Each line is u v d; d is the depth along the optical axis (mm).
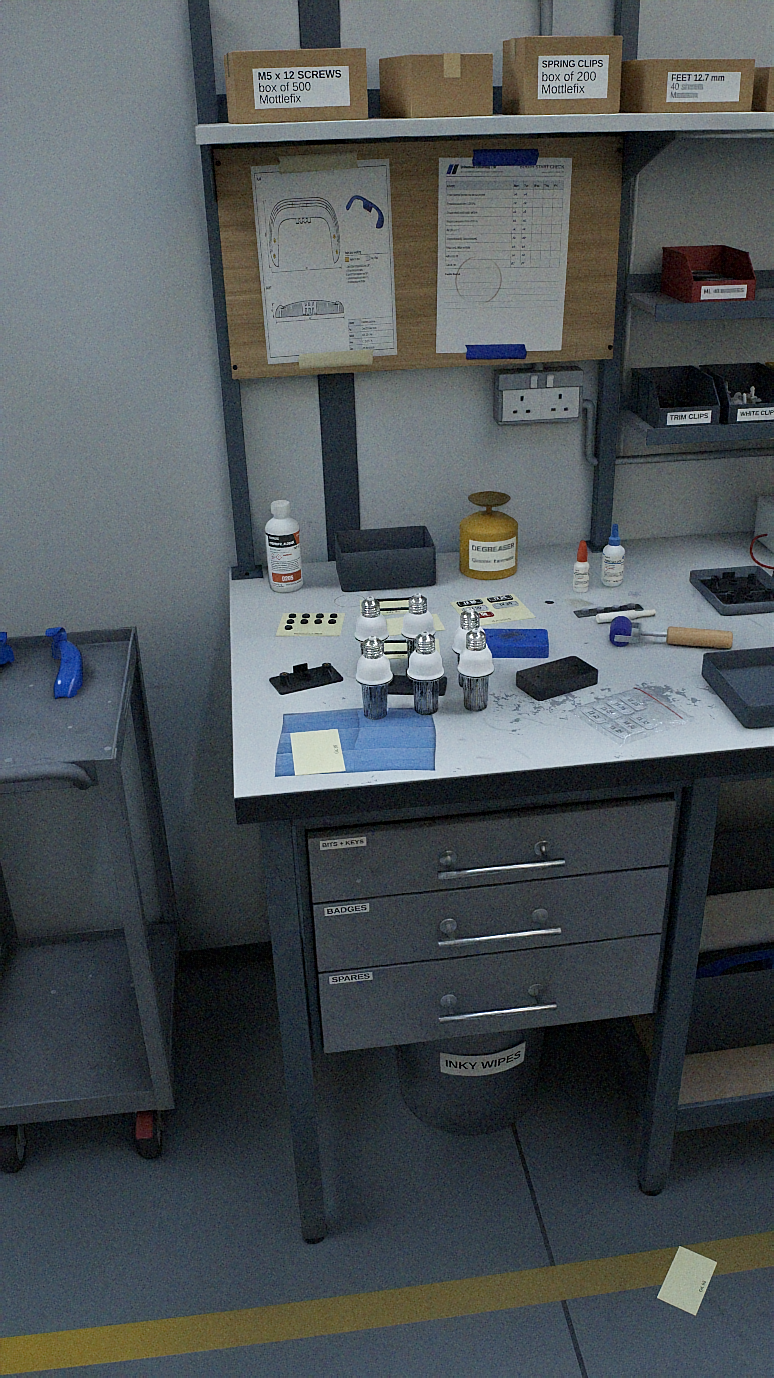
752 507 2103
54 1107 1877
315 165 1694
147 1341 1669
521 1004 1641
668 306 1728
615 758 1413
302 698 1574
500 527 1900
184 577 2016
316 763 1418
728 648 1669
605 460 1984
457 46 1689
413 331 1829
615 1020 2011
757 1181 1894
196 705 2133
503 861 1519
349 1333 1676
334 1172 1940
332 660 1677
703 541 2073
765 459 2063
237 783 1384
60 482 1909
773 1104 1814
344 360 1833
